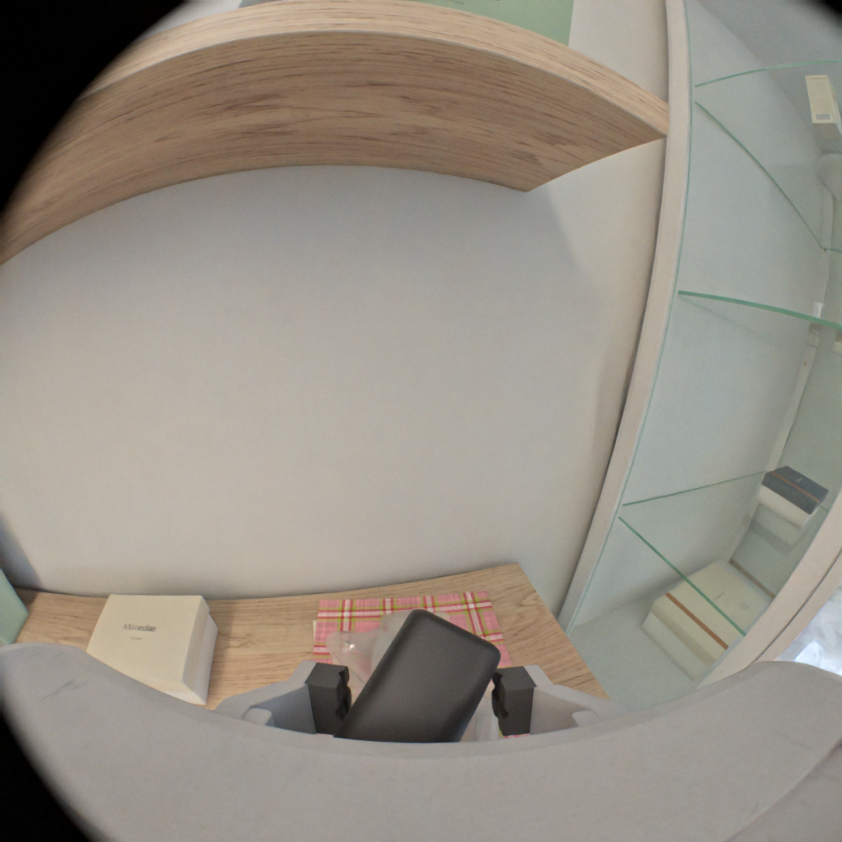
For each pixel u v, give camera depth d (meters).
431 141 0.176
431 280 0.299
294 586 0.391
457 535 0.464
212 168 0.135
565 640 0.390
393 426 0.355
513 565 0.512
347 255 0.254
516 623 0.409
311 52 0.054
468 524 0.463
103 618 0.170
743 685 0.054
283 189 0.194
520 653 0.366
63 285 0.095
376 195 0.235
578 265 0.349
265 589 0.373
